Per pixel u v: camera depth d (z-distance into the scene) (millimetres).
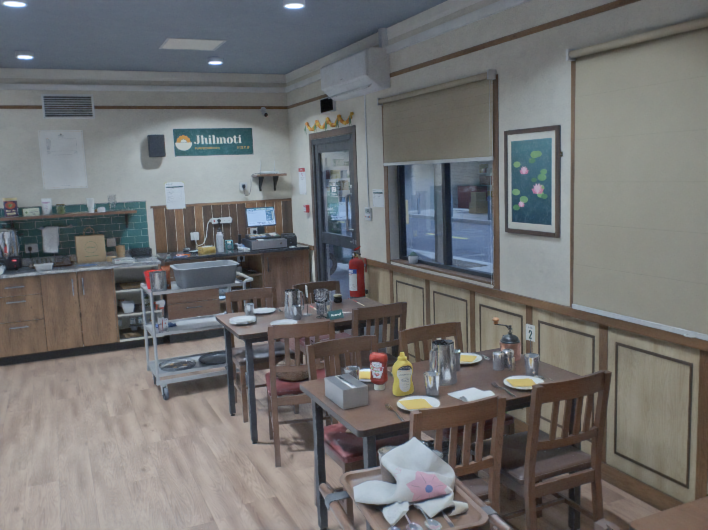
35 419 5008
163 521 3447
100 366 6368
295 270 7586
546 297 4022
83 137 7076
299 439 4438
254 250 7396
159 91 7339
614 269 3489
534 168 3993
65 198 7068
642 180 3275
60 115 6959
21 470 4127
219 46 6009
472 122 4524
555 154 3805
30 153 6887
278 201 8028
